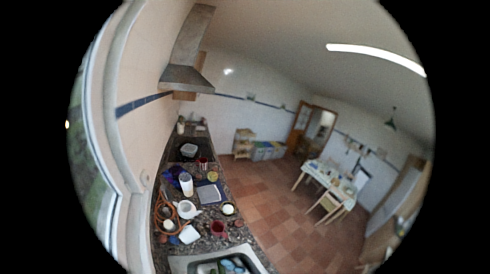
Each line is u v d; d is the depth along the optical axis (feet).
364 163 5.913
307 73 6.075
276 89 8.644
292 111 10.800
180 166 2.711
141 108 1.174
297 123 11.013
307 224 4.073
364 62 1.664
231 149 9.272
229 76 6.450
